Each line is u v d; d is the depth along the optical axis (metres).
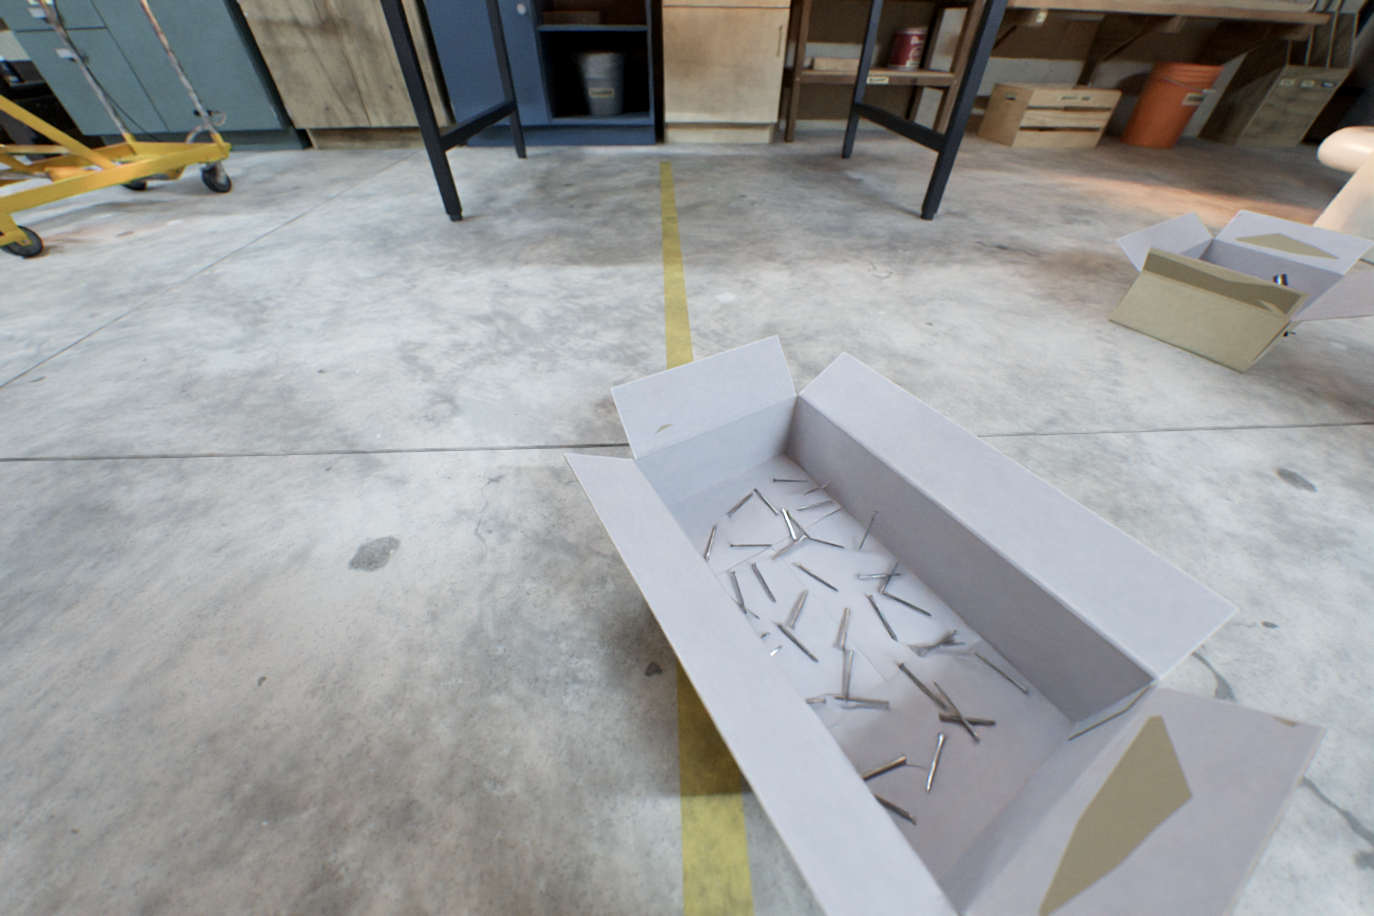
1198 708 0.298
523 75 2.040
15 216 1.506
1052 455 0.661
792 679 0.433
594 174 1.868
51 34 1.853
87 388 0.775
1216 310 0.823
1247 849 0.217
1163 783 0.263
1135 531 0.560
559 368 0.823
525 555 0.535
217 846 0.340
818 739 0.299
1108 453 0.664
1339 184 1.957
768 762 0.267
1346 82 2.606
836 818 0.257
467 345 0.880
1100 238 1.355
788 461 0.647
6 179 1.402
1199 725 0.286
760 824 0.354
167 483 0.614
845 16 2.367
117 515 0.573
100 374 0.807
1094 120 2.333
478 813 0.358
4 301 1.027
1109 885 0.227
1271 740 0.260
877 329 0.932
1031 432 0.700
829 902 0.217
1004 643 0.440
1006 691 0.422
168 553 0.533
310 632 0.465
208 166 1.624
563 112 2.361
